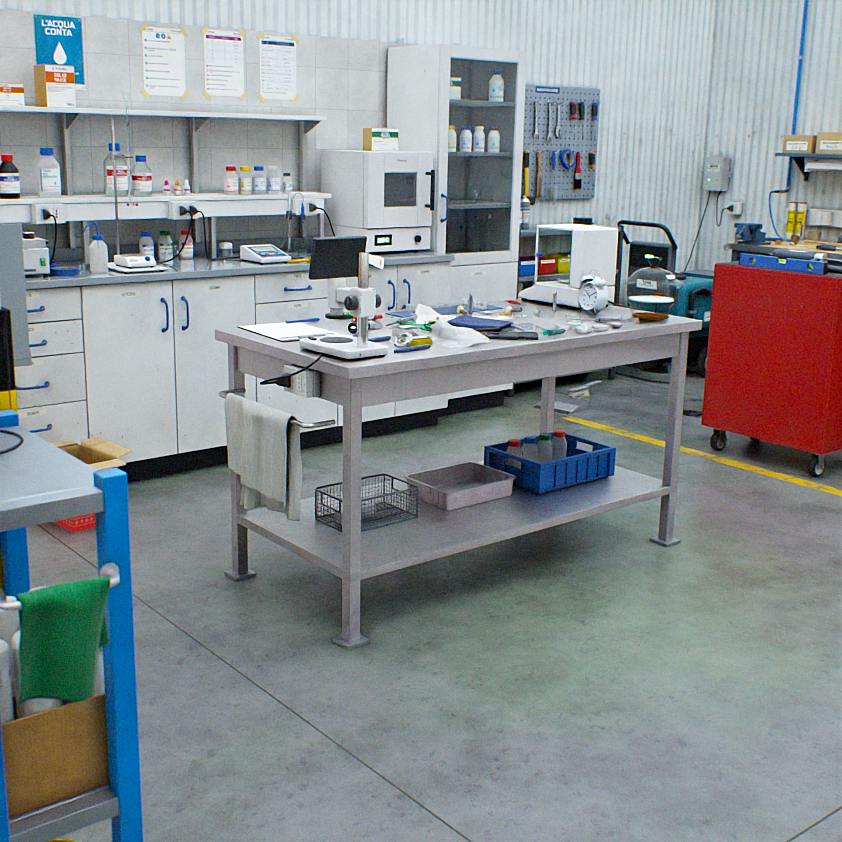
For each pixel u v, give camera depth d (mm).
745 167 7458
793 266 5030
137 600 3617
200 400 4918
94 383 4592
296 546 3482
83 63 4894
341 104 5769
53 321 4634
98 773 1697
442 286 5660
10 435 1835
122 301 4597
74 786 1675
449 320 3711
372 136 5493
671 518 4206
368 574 3314
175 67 5164
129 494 4674
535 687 3095
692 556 4101
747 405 5276
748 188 7454
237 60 5352
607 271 4247
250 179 5255
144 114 4899
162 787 2586
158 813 2487
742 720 2940
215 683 3081
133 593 3671
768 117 7273
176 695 3011
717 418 5420
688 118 7513
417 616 3539
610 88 6983
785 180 7232
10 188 4577
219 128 5366
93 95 4952
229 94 5361
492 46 6319
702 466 5248
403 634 3408
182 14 5139
